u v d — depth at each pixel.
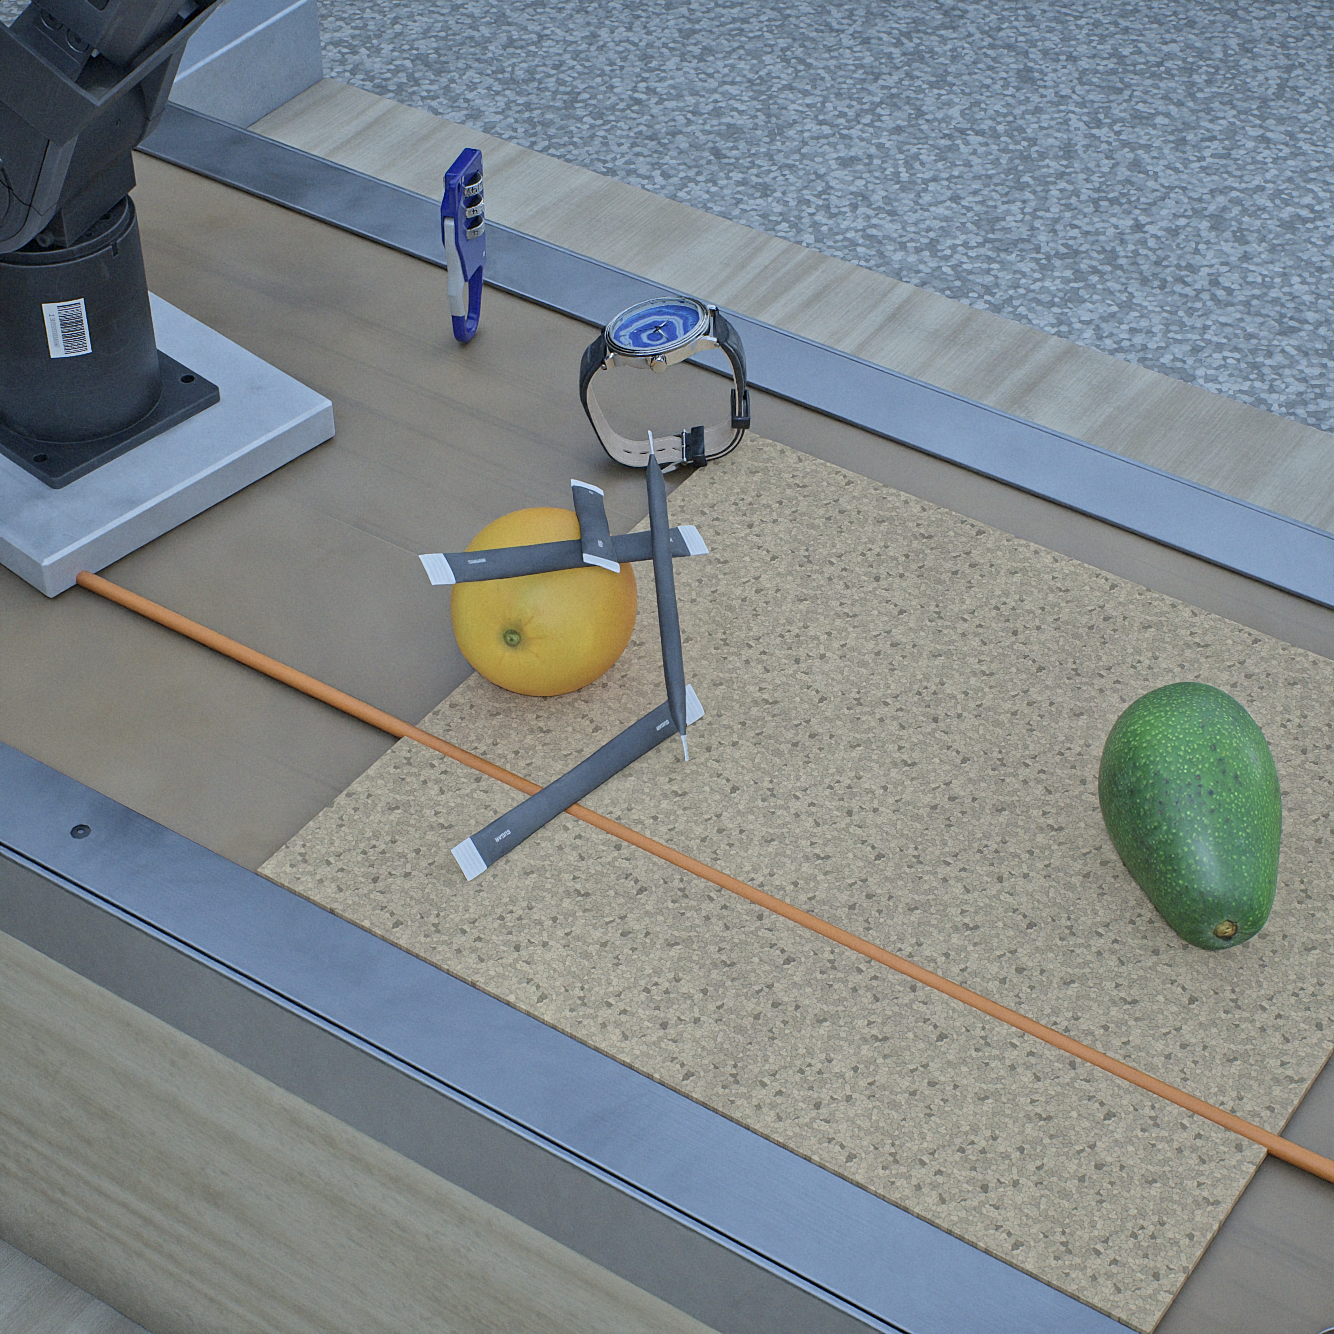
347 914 0.871
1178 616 0.982
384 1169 0.873
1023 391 1.522
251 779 0.924
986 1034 0.833
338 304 1.139
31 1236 1.068
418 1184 0.866
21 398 1.018
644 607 0.985
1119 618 0.981
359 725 0.944
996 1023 0.837
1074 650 0.968
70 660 0.970
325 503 1.038
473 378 1.099
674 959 0.856
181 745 0.936
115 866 0.889
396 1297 0.919
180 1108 0.932
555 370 1.103
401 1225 0.888
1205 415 1.505
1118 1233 0.777
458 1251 0.876
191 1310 1.021
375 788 0.914
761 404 1.086
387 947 0.862
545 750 0.928
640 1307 0.830
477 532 1.024
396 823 0.902
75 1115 0.983
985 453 1.057
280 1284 0.964
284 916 0.872
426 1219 0.876
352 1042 0.833
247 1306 0.990
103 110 0.930
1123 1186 0.790
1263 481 1.460
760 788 0.915
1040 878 0.883
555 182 1.688
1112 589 0.993
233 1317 1.003
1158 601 0.988
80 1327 1.056
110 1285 1.051
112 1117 0.966
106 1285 1.053
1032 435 1.065
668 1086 0.820
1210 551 1.011
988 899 0.876
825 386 1.090
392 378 1.099
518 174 1.695
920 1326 0.755
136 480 1.019
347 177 1.209
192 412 1.048
